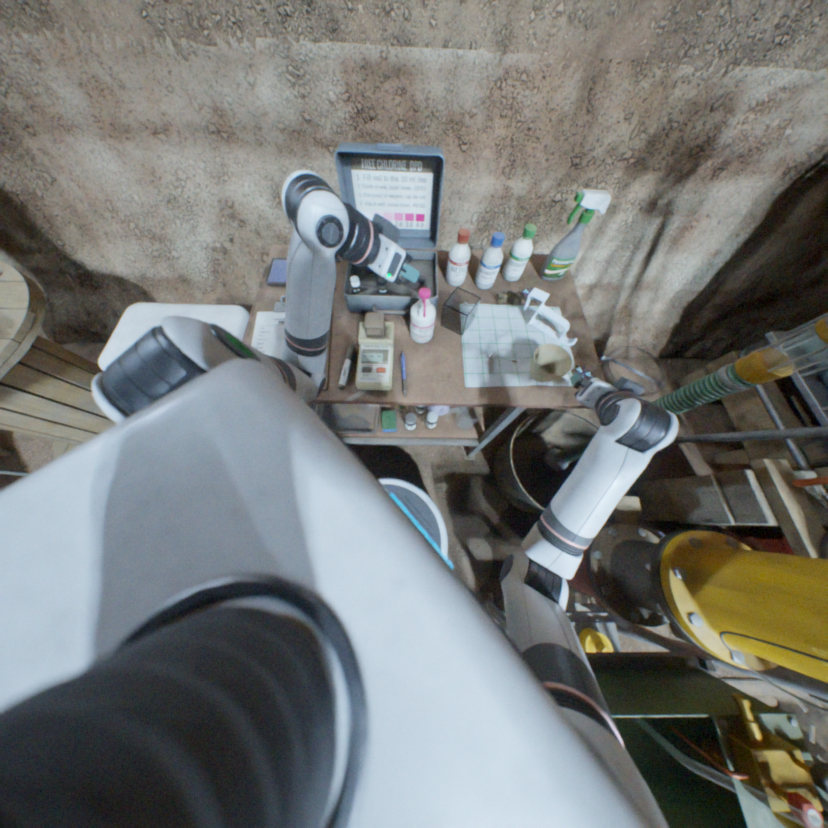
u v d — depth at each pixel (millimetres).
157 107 916
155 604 87
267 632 77
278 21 759
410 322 659
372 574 93
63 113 915
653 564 613
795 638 405
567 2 733
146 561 92
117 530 96
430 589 93
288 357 467
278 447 110
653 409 323
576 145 971
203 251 1262
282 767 51
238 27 770
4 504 99
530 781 75
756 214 1172
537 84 856
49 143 979
